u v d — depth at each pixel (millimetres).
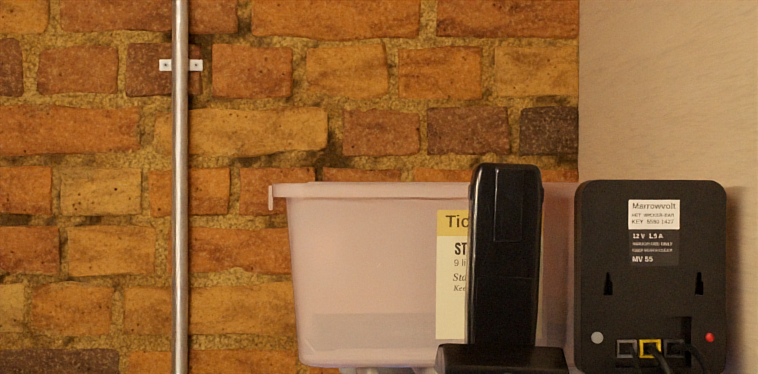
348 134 1694
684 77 1237
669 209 1045
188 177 1686
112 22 1682
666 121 1298
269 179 1691
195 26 1687
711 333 1046
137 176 1683
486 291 1037
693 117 1208
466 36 1702
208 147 1688
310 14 1693
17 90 1674
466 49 1702
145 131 1691
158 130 1685
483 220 1038
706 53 1169
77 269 1679
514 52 1703
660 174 1319
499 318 1038
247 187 1690
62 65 1676
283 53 1691
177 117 1660
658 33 1328
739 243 1079
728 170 1107
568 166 1719
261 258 1692
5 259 1675
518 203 1033
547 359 1022
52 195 1683
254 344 1695
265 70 1690
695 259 1046
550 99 1717
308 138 1695
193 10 1686
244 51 1688
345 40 1696
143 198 1690
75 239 1679
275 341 1696
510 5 1704
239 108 1696
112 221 1690
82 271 1679
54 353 1681
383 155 1700
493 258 1038
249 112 1691
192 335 1694
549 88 1708
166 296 1688
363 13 1695
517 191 1033
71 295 1680
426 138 1706
